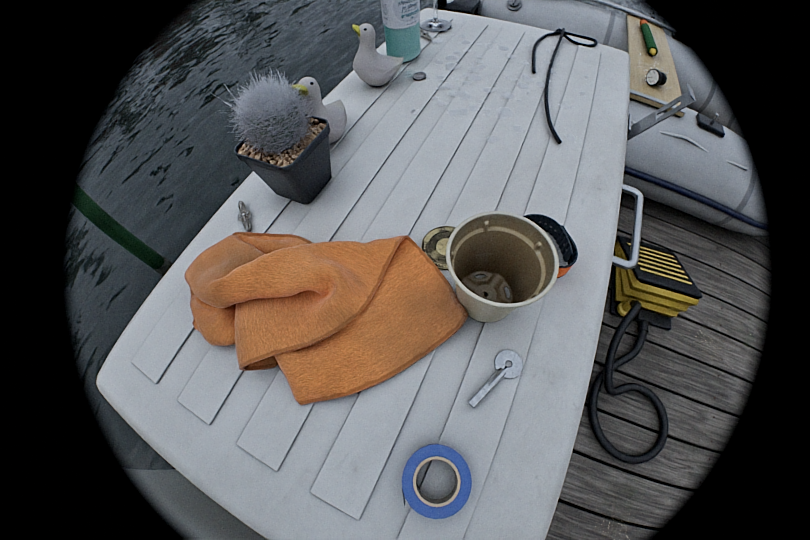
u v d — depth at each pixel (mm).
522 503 242
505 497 245
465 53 573
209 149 1999
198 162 1942
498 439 265
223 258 321
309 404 284
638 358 829
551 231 358
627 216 1064
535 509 239
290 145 333
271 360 301
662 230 1032
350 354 297
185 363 307
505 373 286
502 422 271
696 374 795
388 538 233
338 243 343
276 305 310
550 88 513
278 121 300
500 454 262
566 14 1244
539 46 583
